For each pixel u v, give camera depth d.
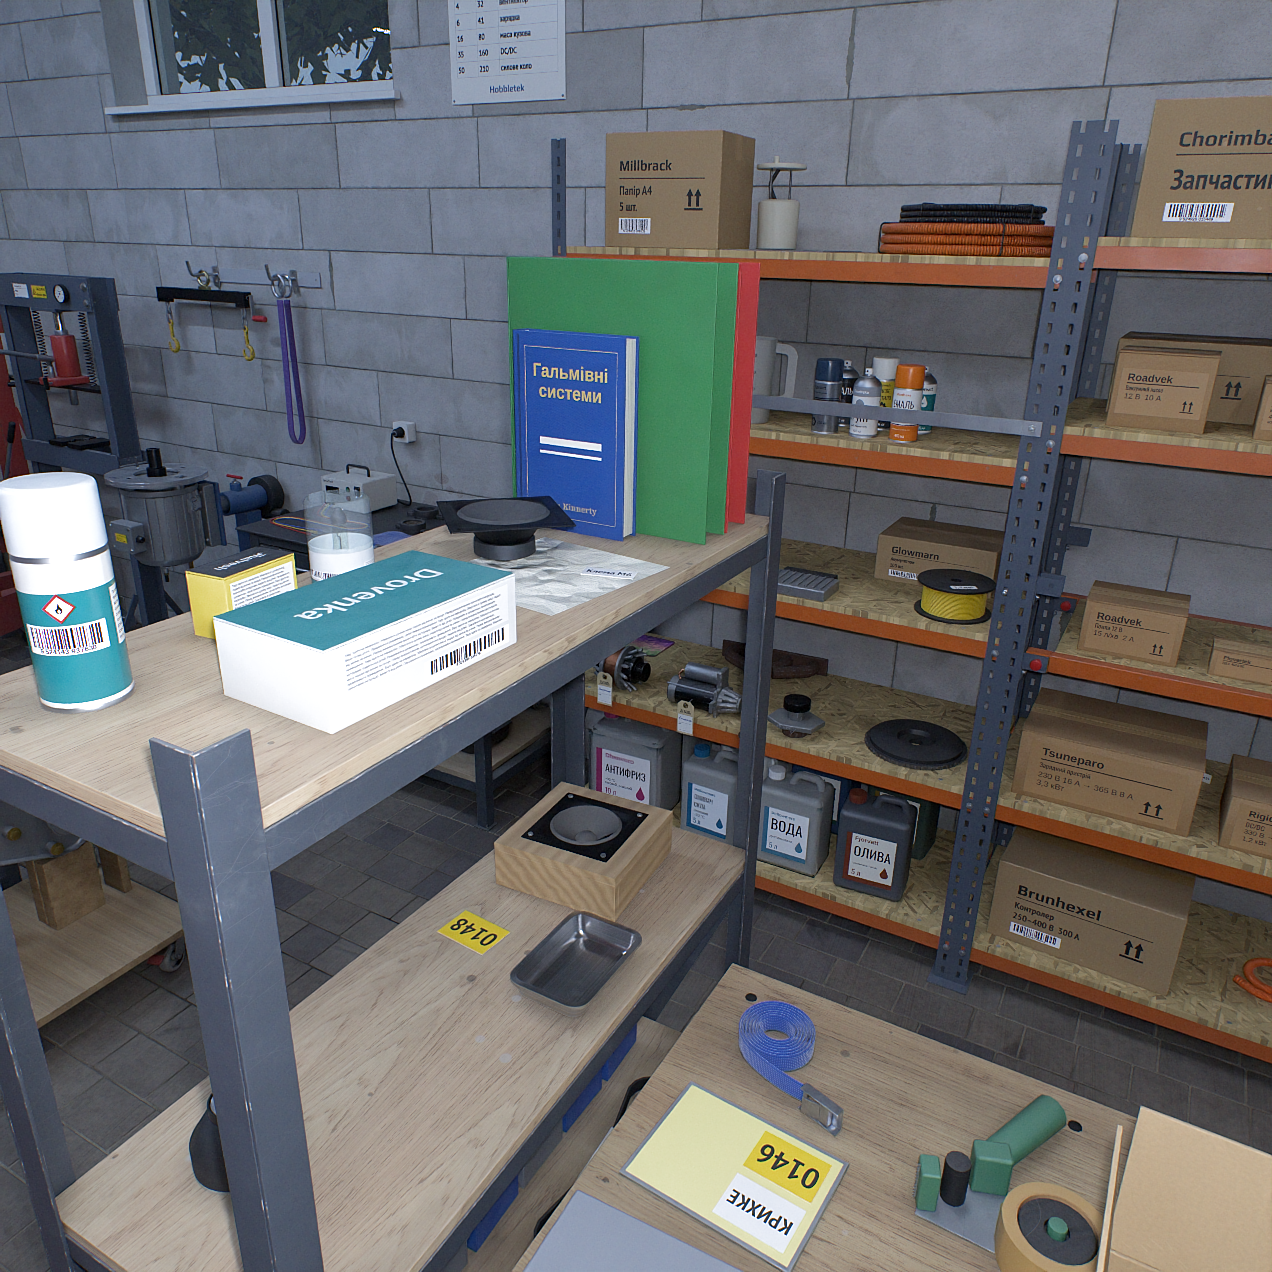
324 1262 0.892
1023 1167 1.080
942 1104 1.157
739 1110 1.138
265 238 3.651
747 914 1.526
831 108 2.555
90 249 4.149
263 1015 0.653
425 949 1.284
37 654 0.727
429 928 1.323
